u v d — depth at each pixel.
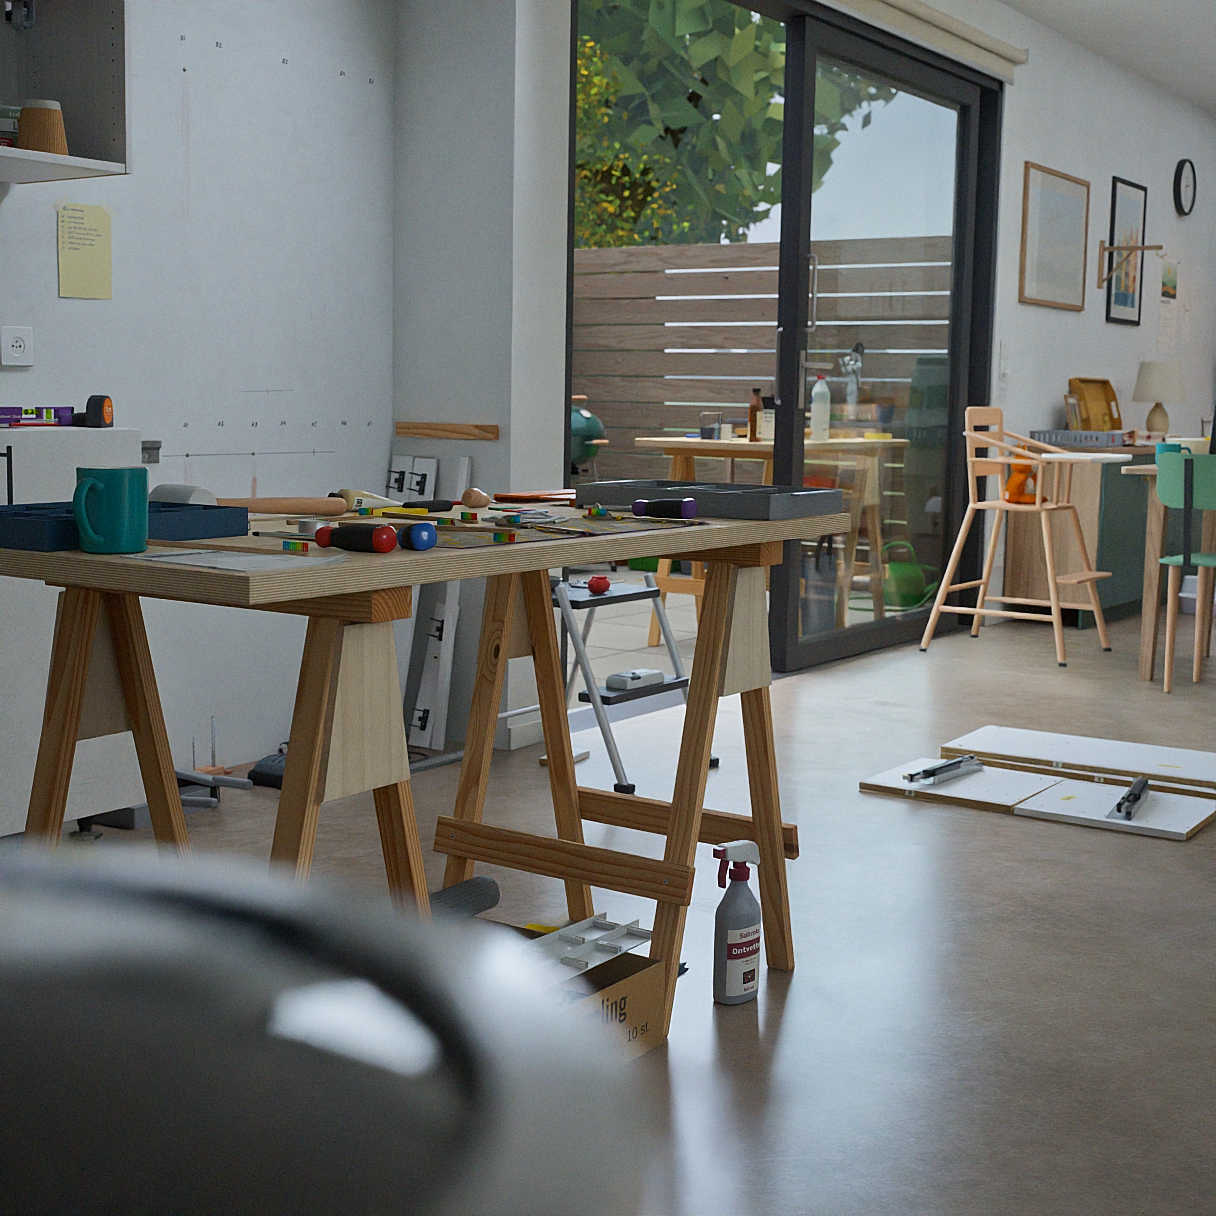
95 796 3.541
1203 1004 2.776
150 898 0.214
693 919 3.186
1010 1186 2.119
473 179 4.552
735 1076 2.452
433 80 4.599
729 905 2.725
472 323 4.598
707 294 9.521
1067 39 7.653
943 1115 2.328
